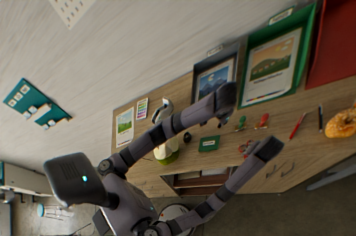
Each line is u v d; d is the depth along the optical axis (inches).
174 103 35.21
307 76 23.23
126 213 20.18
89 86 38.68
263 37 25.57
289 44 24.20
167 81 35.72
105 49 30.12
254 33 25.17
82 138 63.44
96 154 77.51
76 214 115.80
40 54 31.99
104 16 25.30
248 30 25.63
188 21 25.10
